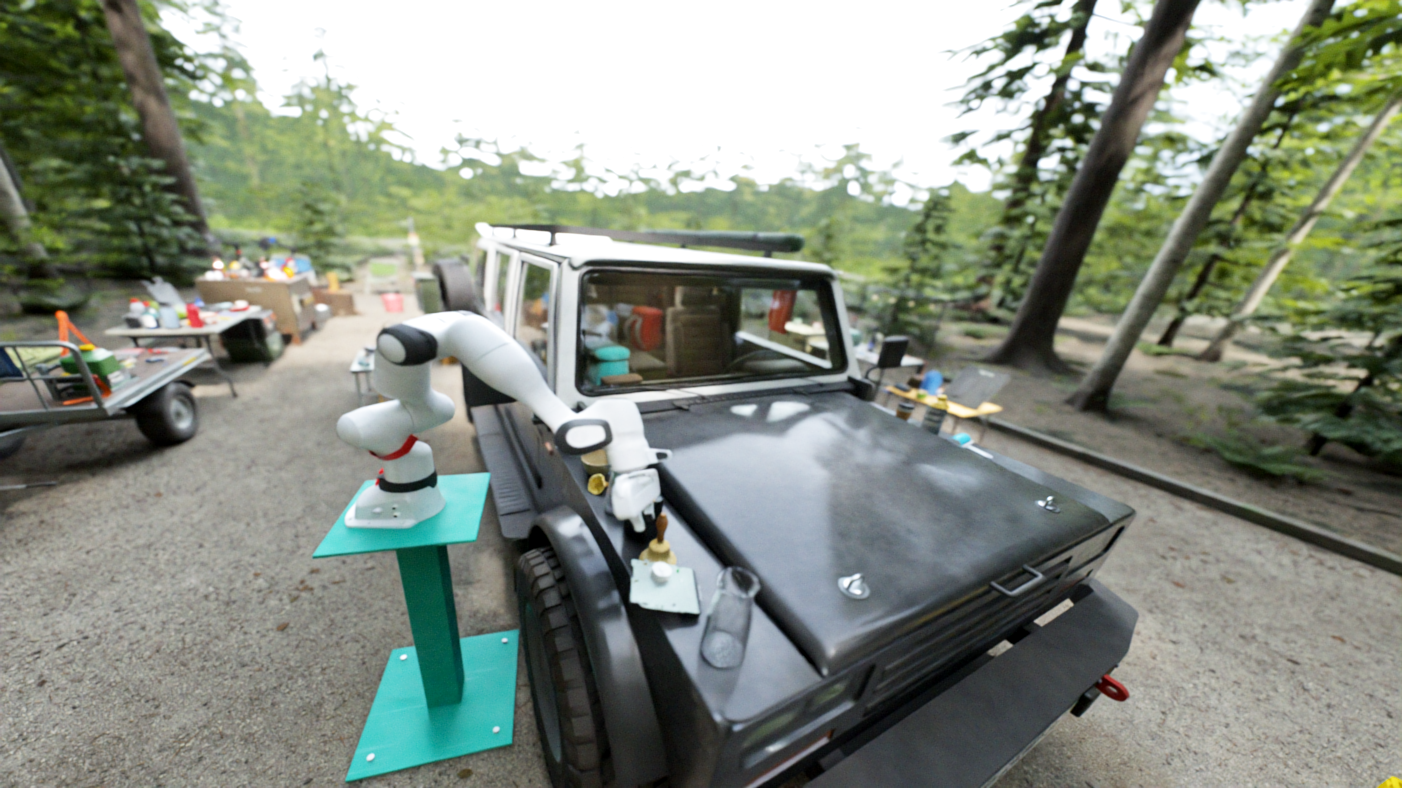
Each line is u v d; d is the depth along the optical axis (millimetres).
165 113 8883
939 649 993
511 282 2375
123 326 3389
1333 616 2261
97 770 1256
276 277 5212
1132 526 2940
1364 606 2354
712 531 1042
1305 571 2611
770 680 732
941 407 1786
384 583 1984
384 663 1626
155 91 8692
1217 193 4163
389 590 1948
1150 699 1730
